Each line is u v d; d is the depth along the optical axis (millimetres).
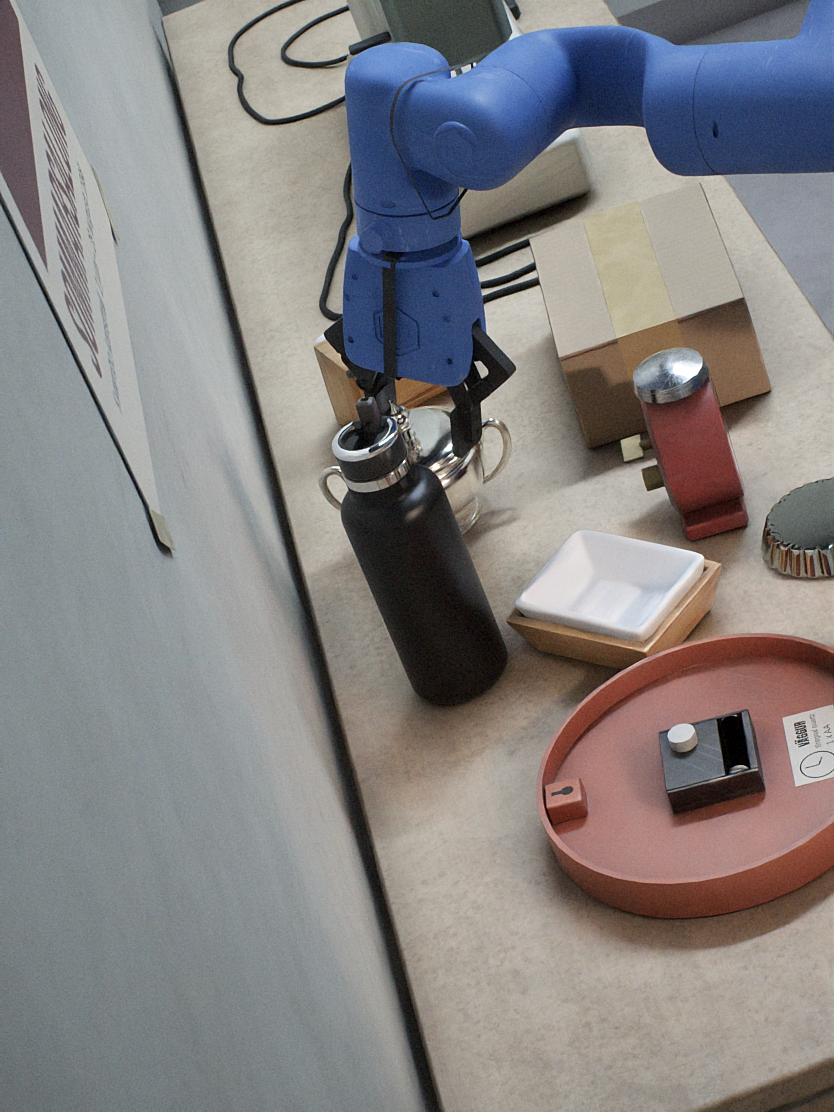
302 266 2399
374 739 1803
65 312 1278
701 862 1573
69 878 801
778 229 3767
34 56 1581
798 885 1547
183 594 1336
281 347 2290
